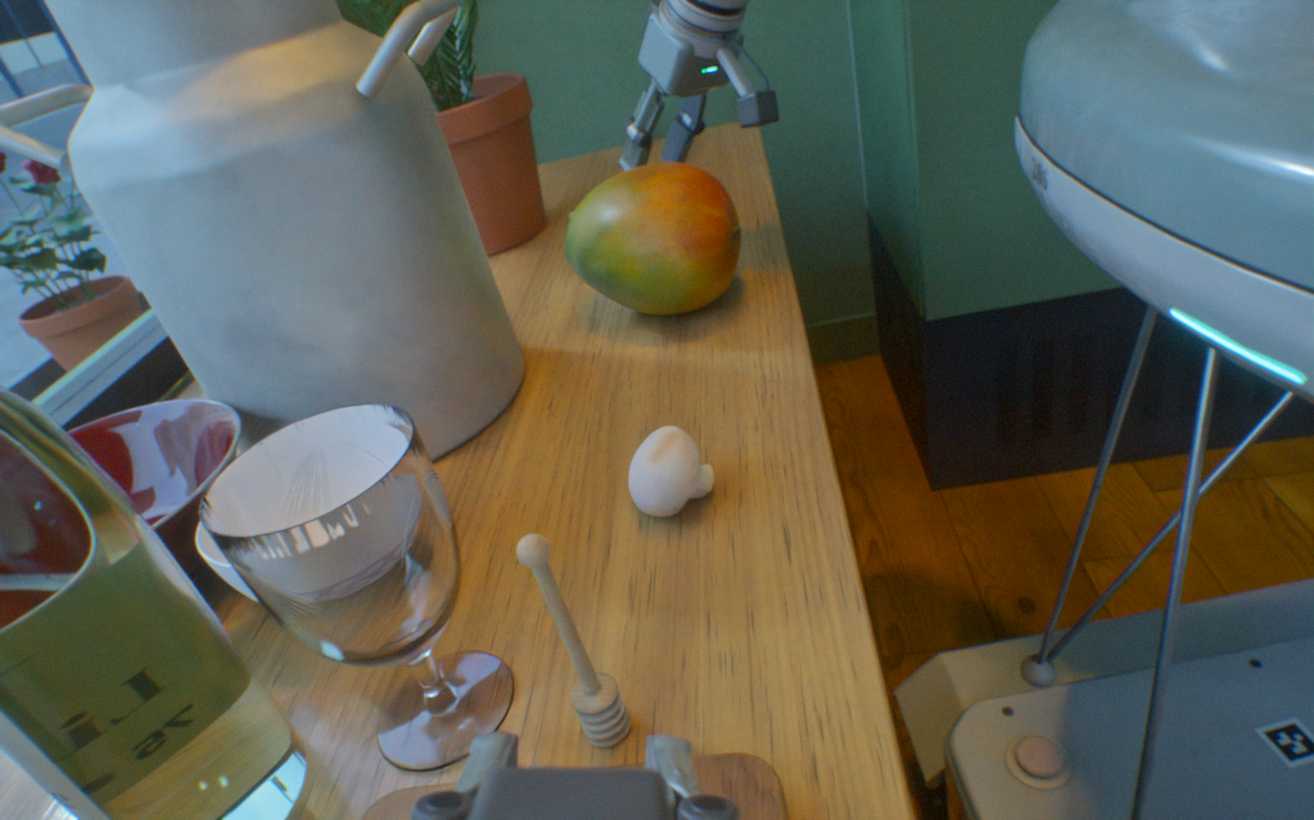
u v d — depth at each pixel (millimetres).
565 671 388
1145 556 642
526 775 138
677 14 643
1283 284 242
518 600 436
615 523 472
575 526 478
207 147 442
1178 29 321
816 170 1435
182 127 438
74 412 686
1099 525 1125
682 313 664
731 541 438
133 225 469
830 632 373
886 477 1306
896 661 1014
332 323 501
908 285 1151
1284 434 1178
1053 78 357
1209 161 259
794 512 446
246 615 476
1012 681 777
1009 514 1180
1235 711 640
